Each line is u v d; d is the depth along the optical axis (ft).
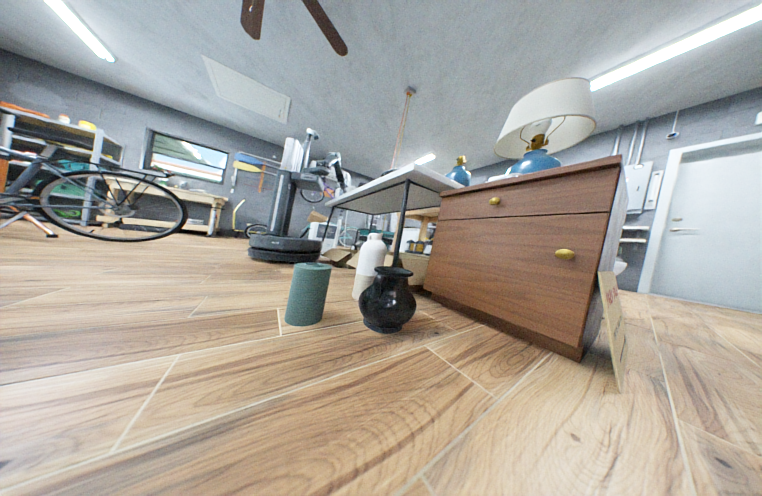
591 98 1.745
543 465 0.634
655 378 1.235
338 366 1.003
